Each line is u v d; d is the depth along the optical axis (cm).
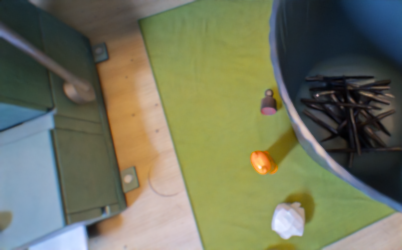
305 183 43.4
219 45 50.3
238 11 52.6
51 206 30.3
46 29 39.5
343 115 46.3
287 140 45.3
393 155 42.5
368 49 43.3
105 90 47.5
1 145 33.0
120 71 48.6
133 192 42.6
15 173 31.3
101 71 48.5
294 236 41.0
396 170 37.0
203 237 40.8
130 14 52.1
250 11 52.6
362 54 45.3
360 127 45.7
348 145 44.8
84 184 34.9
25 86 32.1
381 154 43.6
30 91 32.5
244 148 44.8
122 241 40.5
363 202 42.7
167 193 42.7
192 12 52.3
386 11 33.3
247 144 45.0
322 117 46.1
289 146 45.1
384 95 43.0
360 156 44.0
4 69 30.3
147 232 41.0
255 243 40.7
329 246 40.9
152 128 45.7
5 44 31.7
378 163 42.4
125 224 41.2
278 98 47.5
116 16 51.9
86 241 35.9
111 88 47.6
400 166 37.9
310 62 41.0
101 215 35.7
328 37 37.2
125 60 49.2
